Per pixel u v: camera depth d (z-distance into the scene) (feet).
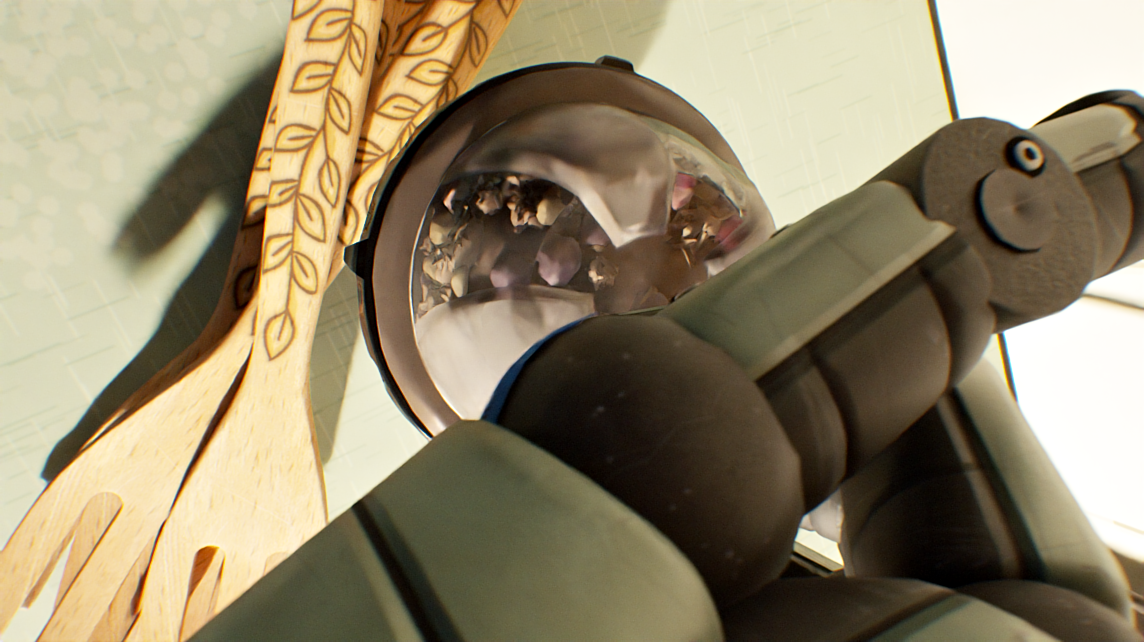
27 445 0.799
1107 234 0.200
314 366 0.894
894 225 0.174
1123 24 0.938
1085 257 0.187
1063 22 1.002
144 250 0.813
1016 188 0.184
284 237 0.696
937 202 0.178
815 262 0.166
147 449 0.741
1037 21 1.033
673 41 1.001
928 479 0.186
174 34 0.794
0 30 0.741
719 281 0.166
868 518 0.195
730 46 1.033
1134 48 0.938
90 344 0.807
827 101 1.104
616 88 0.507
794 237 0.173
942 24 1.167
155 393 0.733
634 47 0.983
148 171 0.803
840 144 1.123
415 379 0.486
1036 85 1.073
